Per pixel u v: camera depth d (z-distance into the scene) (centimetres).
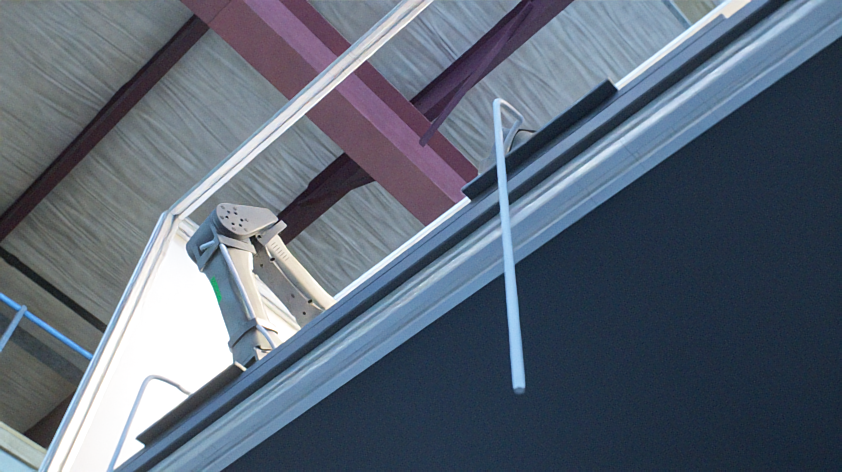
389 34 171.7
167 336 176.5
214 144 584.5
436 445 108.8
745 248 93.1
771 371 101.5
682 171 88.6
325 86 178.0
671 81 83.8
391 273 97.4
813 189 89.3
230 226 139.8
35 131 586.6
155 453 111.2
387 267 102.2
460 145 576.4
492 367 102.3
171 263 189.7
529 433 107.4
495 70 551.3
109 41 553.2
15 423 718.6
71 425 144.3
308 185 600.1
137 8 541.3
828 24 77.2
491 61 524.6
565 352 100.9
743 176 88.7
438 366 102.4
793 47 78.6
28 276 588.8
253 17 455.2
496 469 110.7
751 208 90.6
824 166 88.0
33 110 578.0
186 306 185.6
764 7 80.0
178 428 111.2
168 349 174.7
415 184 497.2
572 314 98.1
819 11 76.3
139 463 112.7
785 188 89.3
